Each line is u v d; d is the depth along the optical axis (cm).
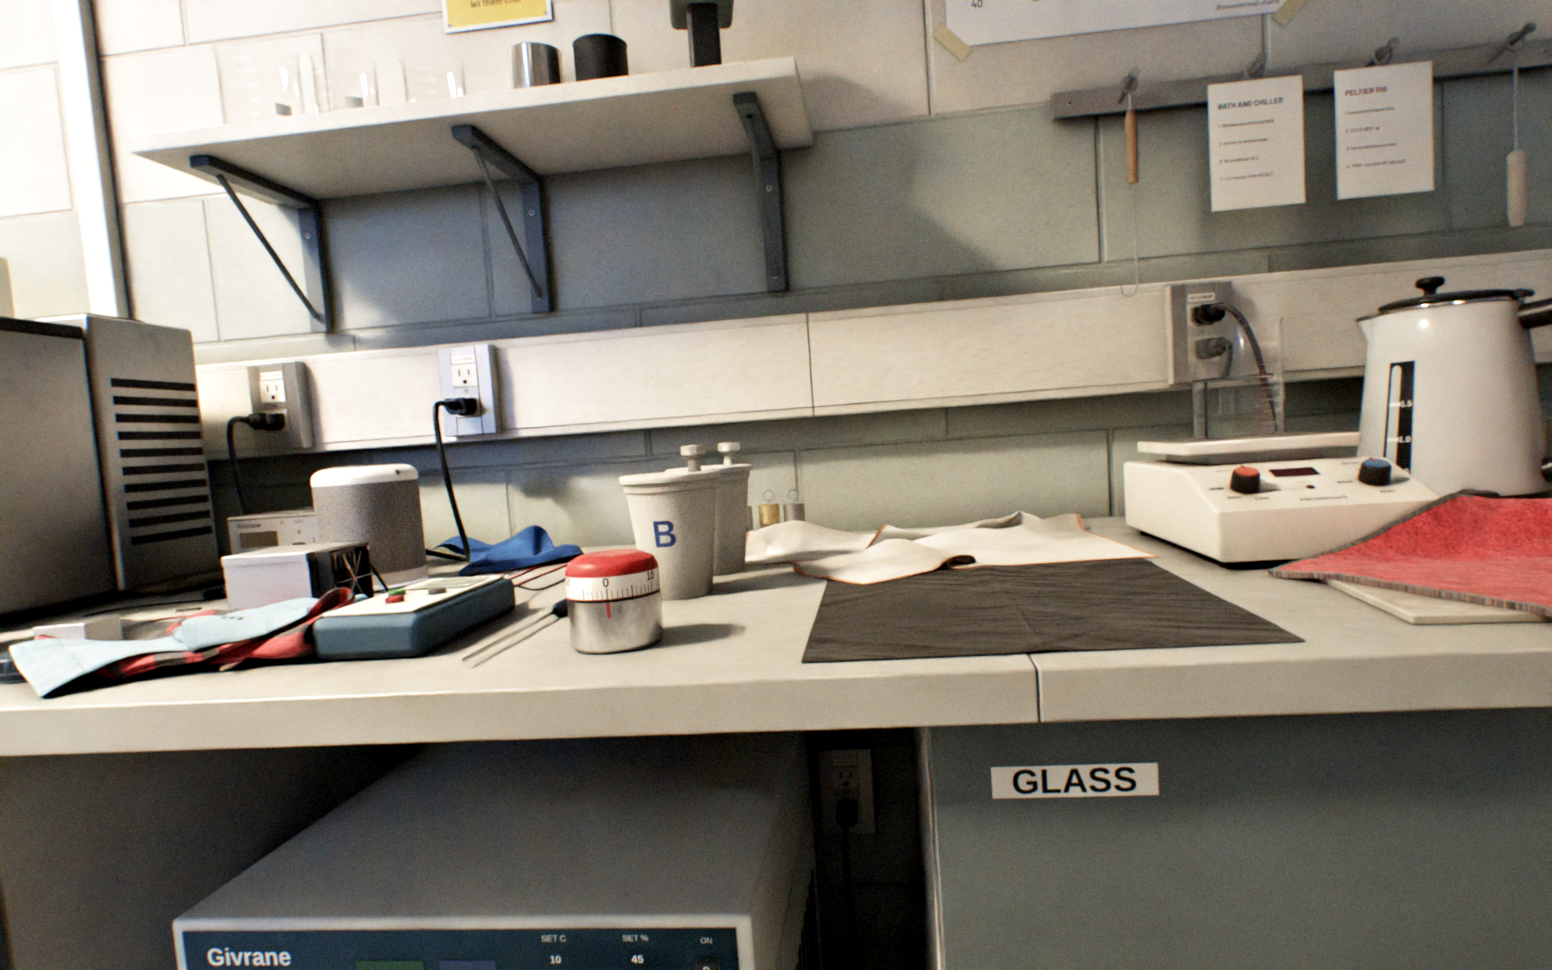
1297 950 47.9
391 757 104.0
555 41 115.7
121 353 99.9
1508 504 66.5
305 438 117.1
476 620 66.4
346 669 57.0
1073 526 100.0
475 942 59.5
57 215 125.4
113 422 98.3
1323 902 47.6
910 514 115.8
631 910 59.0
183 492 107.5
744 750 88.0
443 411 114.2
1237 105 101.6
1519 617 48.2
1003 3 109.2
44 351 90.6
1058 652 48.9
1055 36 108.9
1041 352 107.5
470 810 77.8
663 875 63.6
